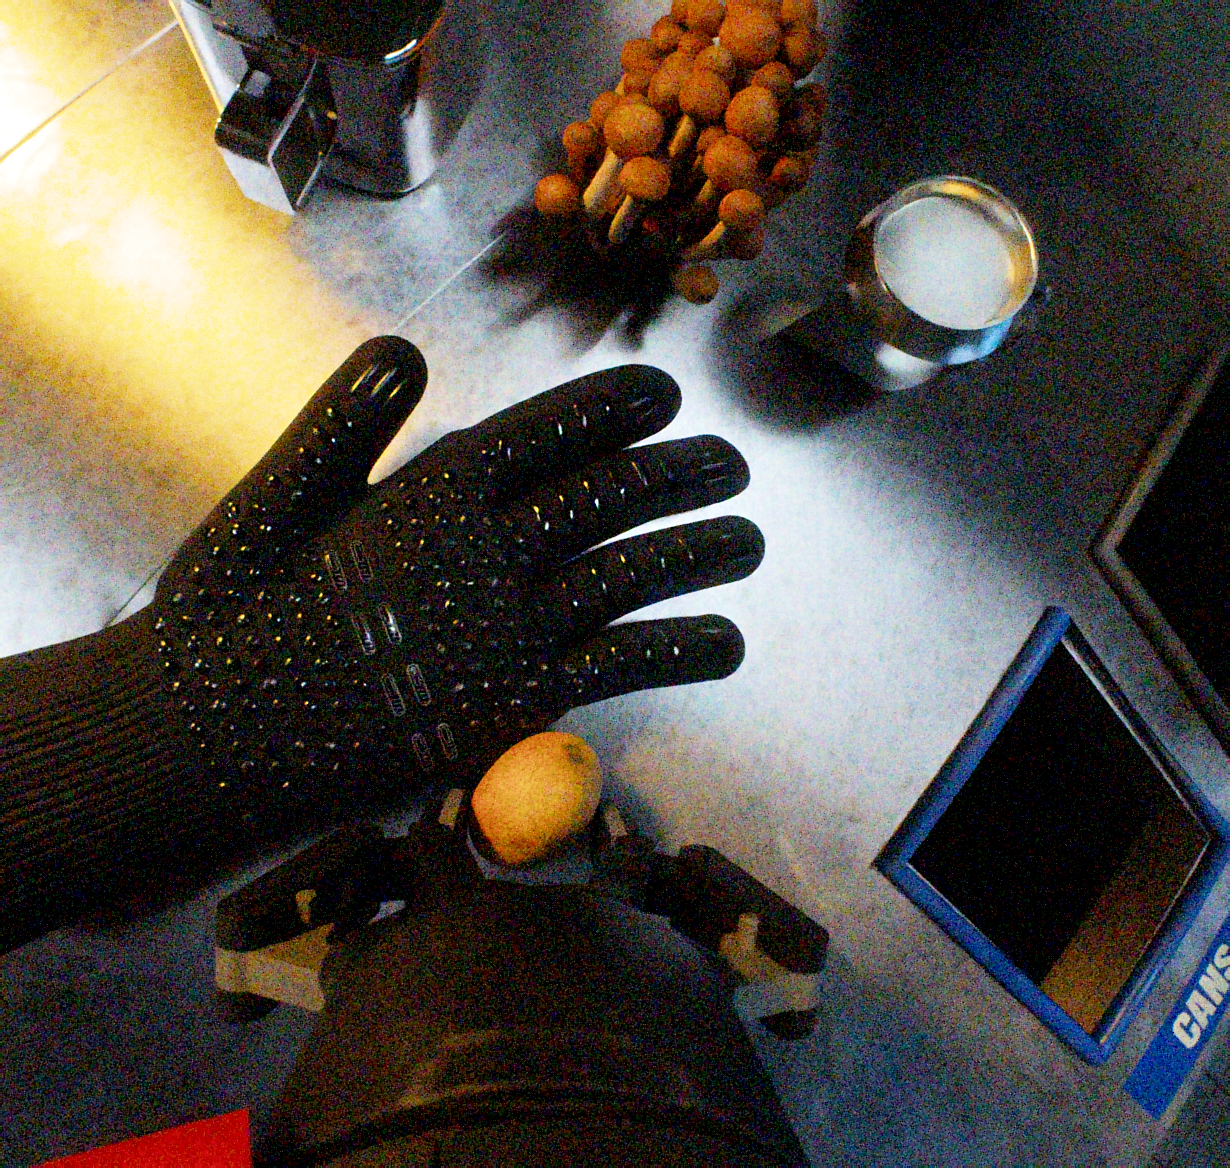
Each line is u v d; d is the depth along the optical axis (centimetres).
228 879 21.9
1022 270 19.8
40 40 20.3
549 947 8.1
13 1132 20.0
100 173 20.9
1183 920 31.8
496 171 24.2
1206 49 27.8
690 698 25.9
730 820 26.3
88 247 20.8
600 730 25.1
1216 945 33.7
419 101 19.1
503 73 24.3
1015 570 29.8
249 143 17.8
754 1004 12.8
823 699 27.3
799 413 27.1
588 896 9.9
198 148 21.7
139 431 21.3
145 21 21.1
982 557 29.3
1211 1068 158.6
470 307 24.0
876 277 20.5
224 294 22.0
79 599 20.9
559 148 24.8
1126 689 31.6
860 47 28.2
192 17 16.4
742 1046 7.8
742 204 16.9
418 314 23.6
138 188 21.2
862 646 27.7
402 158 21.2
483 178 24.1
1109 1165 31.9
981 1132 29.7
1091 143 31.6
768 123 16.6
